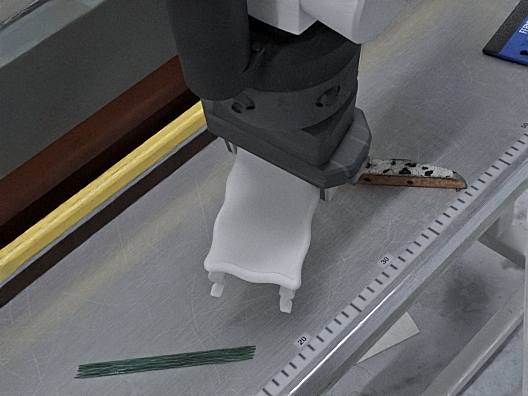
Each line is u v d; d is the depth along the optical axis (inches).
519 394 55.46
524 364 7.14
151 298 24.13
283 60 13.08
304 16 11.80
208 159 28.01
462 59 28.92
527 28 28.99
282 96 14.15
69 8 37.60
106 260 25.63
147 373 22.27
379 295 22.47
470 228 24.23
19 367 23.35
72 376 22.73
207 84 12.68
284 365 21.52
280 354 21.79
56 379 22.78
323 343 21.74
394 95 28.32
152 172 28.15
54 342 23.73
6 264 23.85
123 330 23.50
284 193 19.46
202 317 23.23
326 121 16.27
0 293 25.59
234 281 23.92
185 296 23.91
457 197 24.39
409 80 28.72
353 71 14.95
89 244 26.30
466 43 29.51
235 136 18.34
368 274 23.06
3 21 22.27
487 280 62.57
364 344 43.55
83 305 24.51
